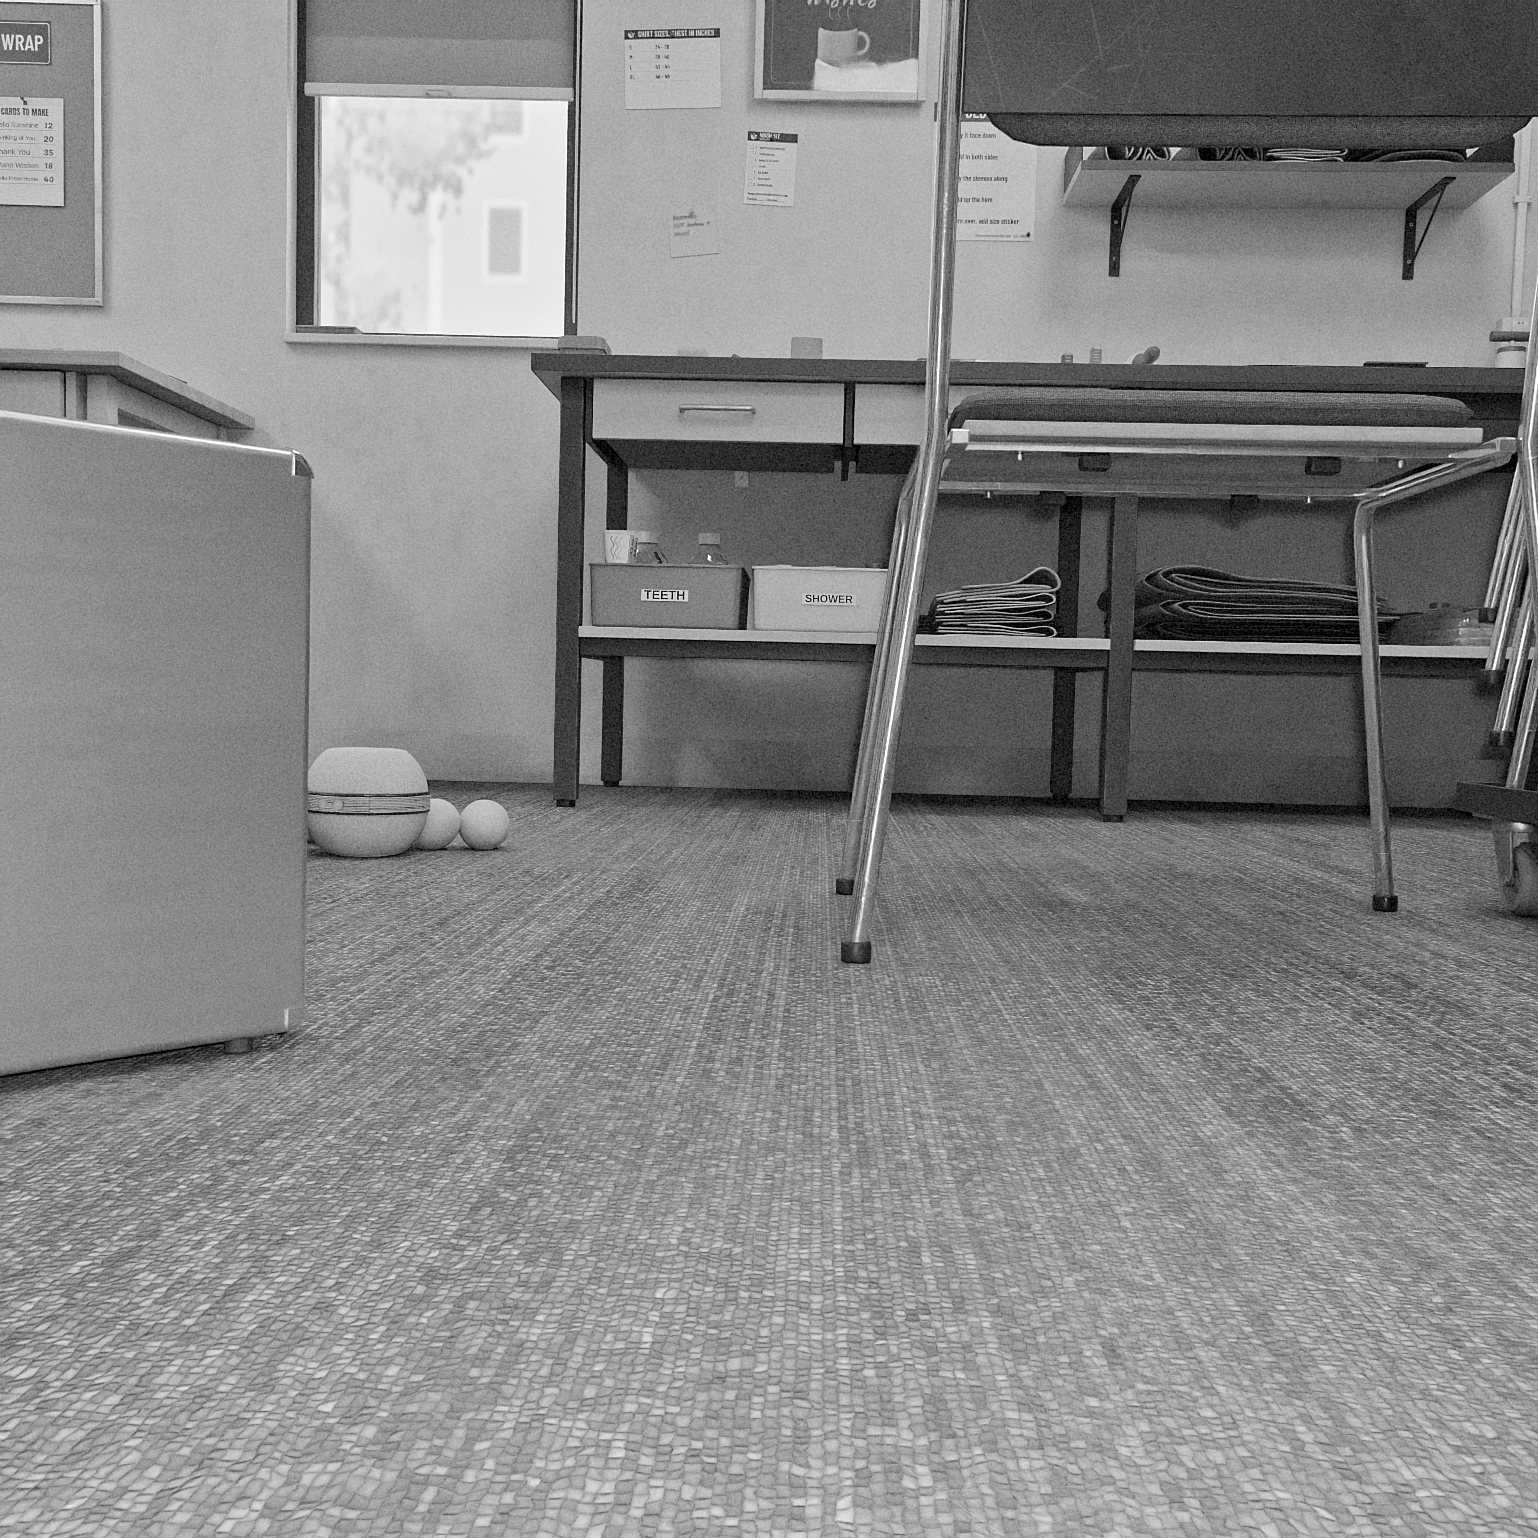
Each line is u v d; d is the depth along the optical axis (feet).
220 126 11.720
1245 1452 1.519
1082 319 11.580
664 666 11.786
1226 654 9.339
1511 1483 1.478
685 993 3.726
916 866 6.658
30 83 11.712
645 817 8.865
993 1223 2.152
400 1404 1.571
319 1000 3.542
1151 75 3.991
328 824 6.371
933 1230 2.117
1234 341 11.552
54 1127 2.505
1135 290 11.559
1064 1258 2.025
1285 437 4.285
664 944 4.438
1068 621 11.383
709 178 11.622
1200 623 9.339
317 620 11.854
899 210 11.588
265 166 11.722
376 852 6.444
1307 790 11.658
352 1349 1.697
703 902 5.345
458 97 11.780
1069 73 3.996
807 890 5.745
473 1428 1.524
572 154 11.857
